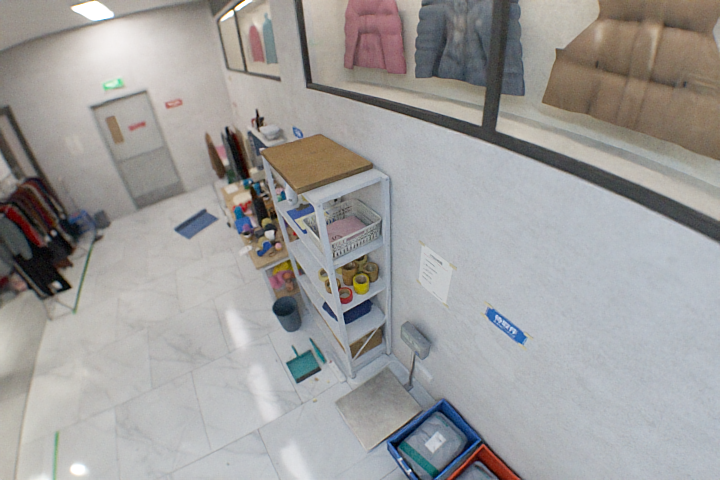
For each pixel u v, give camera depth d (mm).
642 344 626
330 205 2016
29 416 1661
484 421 1516
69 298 2931
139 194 4666
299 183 1329
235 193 3428
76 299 2904
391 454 1713
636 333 637
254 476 1595
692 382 511
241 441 1796
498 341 1177
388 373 2180
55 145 3434
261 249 2526
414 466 1531
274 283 2877
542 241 835
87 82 3382
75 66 3176
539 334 961
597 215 657
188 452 1689
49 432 1597
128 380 2128
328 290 1849
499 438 1436
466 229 1115
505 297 1056
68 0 1871
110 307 2845
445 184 1123
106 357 2301
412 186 1312
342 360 2277
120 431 1740
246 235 2550
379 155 1445
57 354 2251
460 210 1105
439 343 1642
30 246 2366
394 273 1801
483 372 1355
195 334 2597
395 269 1769
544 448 1115
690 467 519
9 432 1489
